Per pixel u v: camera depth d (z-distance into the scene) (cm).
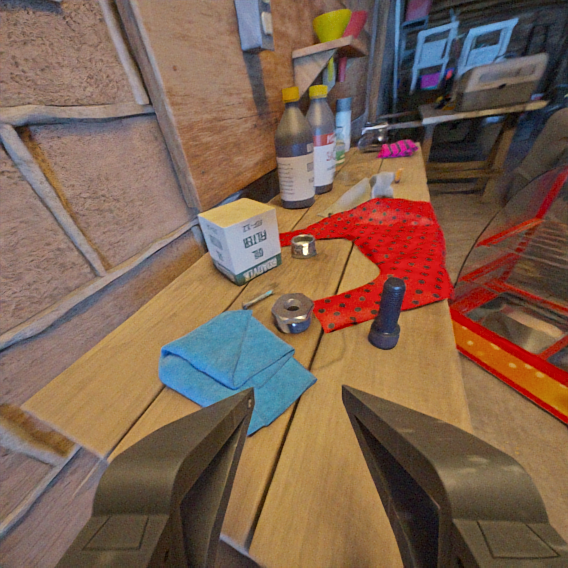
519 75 193.0
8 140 26.2
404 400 20.1
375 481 9.3
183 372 23.6
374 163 87.8
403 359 23.2
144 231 42.5
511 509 5.3
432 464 5.8
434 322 26.3
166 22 35.3
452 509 5.3
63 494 37.1
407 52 525.2
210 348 25.1
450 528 5.4
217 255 37.4
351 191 52.5
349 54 82.2
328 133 58.8
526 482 5.4
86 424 21.9
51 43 28.8
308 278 35.8
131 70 36.4
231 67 48.9
